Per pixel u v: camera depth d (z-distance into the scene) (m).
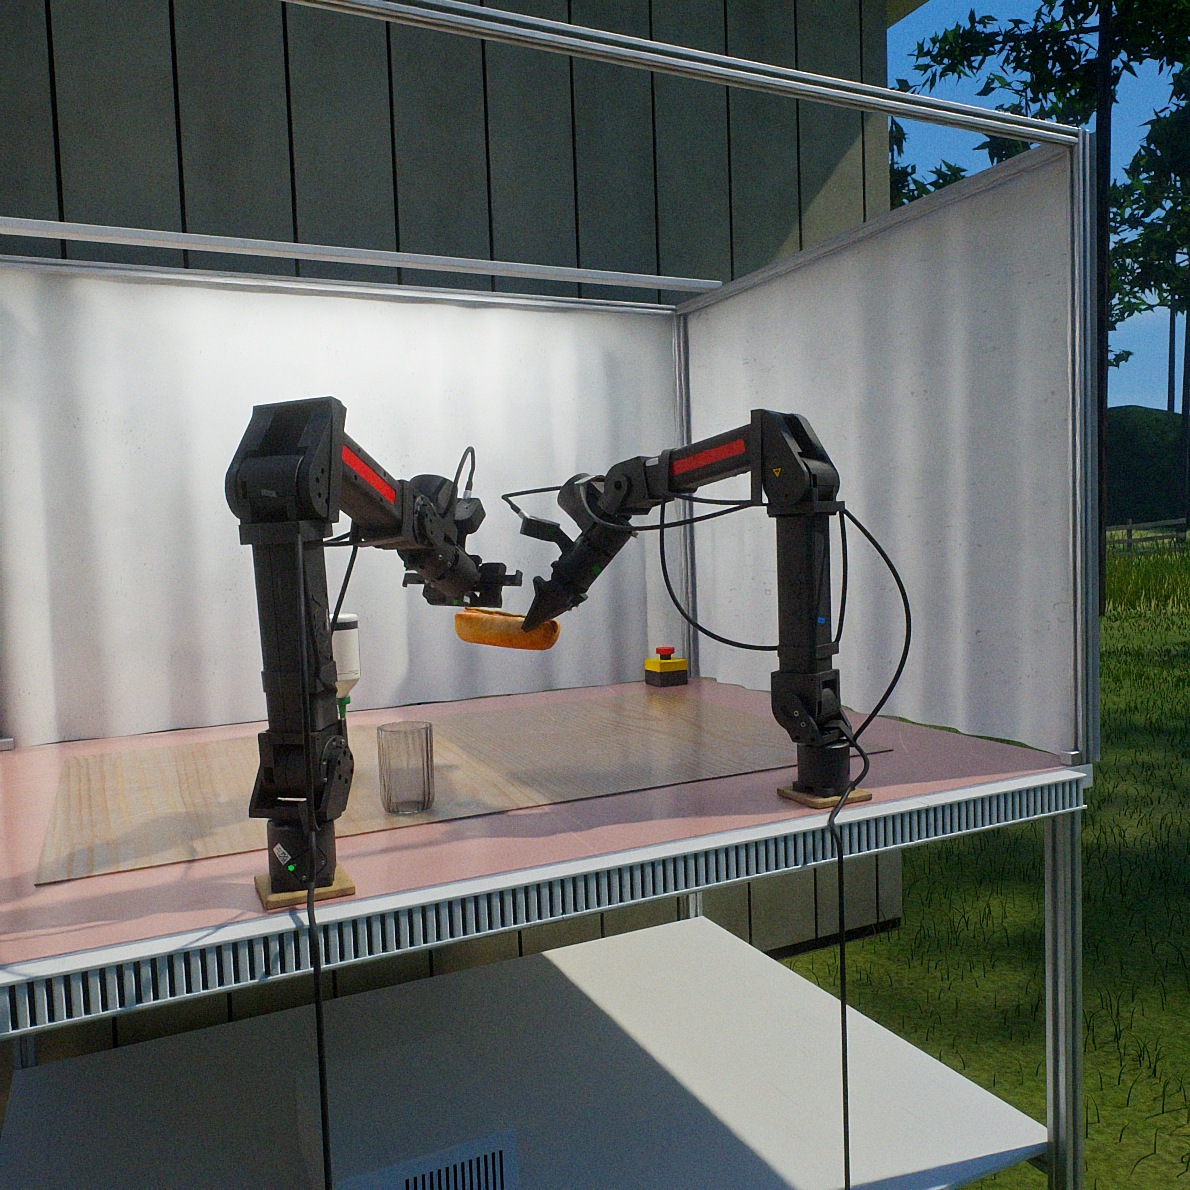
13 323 1.689
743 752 1.458
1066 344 1.340
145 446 1.787
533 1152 1.408
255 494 0.903
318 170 1.986
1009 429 1.455
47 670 1.732
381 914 0.901
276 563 0.913
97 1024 1.873
